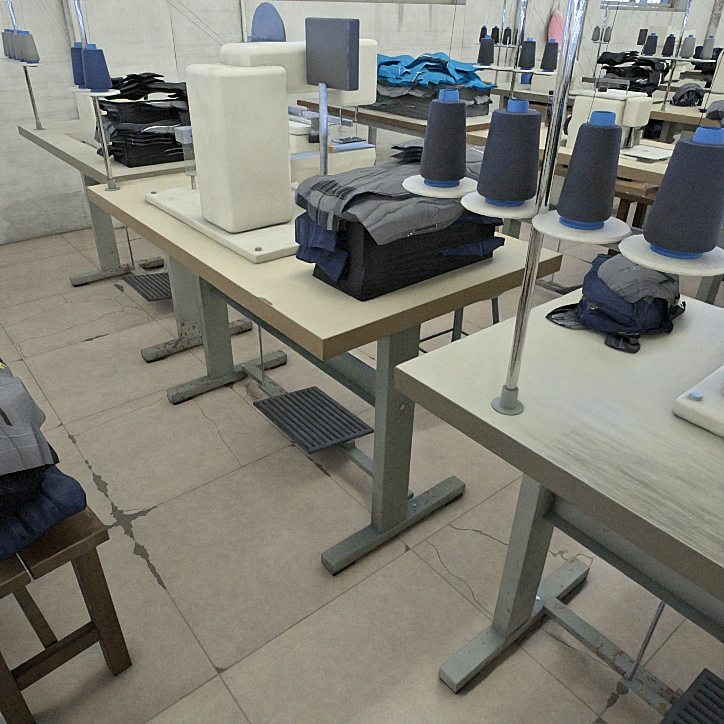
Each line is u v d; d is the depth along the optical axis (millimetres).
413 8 4611
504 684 1250
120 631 1212
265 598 1426
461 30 4998
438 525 1636
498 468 1843
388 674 1266
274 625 1364
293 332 1042
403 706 1208
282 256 1285
